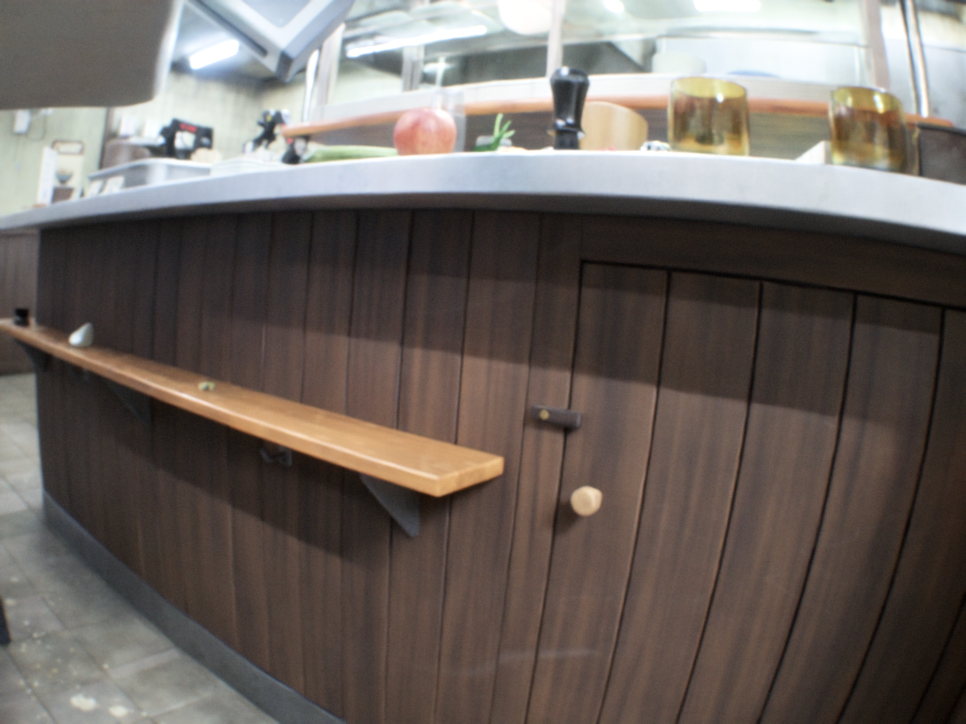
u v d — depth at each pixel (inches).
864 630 21.89
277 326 39.92
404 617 35.67
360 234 35.59
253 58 182.52
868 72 38.96
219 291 43.17
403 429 34.73
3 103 20.84
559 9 41.09
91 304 56.24
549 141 51.08
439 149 28.63
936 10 79.11
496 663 32.43
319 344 37.84
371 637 37.24
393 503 32.63
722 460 25.60
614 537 28.43
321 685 40.48
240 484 43.21
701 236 25.53
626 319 27.63
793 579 23.86
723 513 25.62
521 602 31.29
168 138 108.51
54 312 62.90
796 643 23.66
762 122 35.37
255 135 213.12
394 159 27.24
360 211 35.52
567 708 30.08
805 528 23.60
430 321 33.34
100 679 43.26
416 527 34.40
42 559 61.04
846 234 21.73
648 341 27.14
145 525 52.39
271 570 42.17
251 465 42.30
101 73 19.29
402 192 27.10
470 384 32.22
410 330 34.08
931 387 20.41
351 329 36.32
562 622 30.07
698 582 26.28
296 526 40.22
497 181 24.53
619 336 27.86
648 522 27.53
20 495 76.79
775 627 24.26
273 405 37.72
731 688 25.32
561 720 30.30
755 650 24.74
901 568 21.14
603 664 28.91
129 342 51.44
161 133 109.44
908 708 20.24
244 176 33.00
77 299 58.53
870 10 29.01
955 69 70.42
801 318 23.45
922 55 27.35
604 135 34.89
